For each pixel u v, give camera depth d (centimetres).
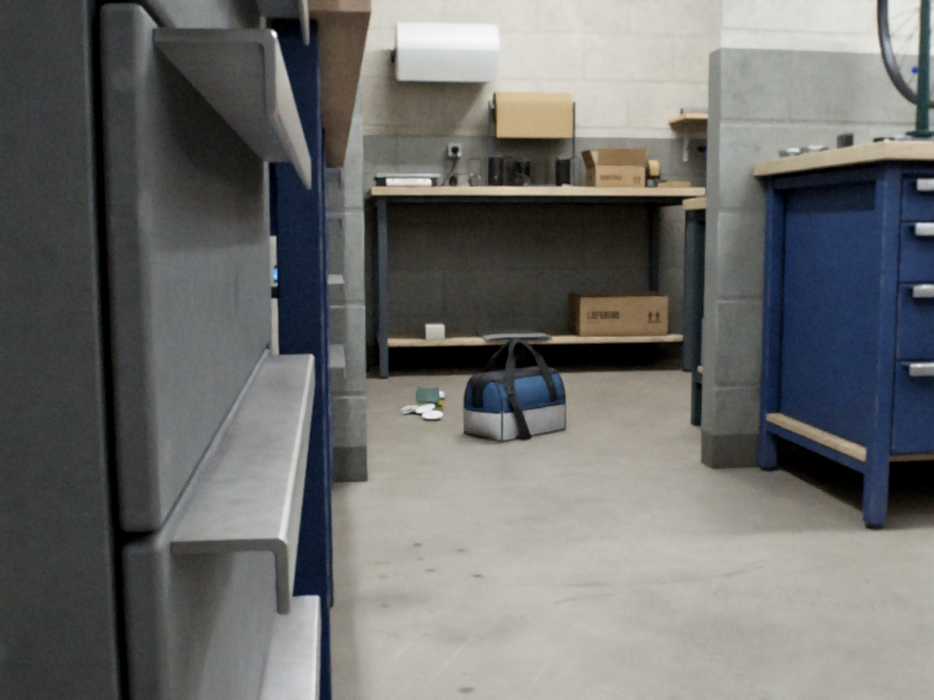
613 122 539.7
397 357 538.8
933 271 224.7
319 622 73.6
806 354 269.3
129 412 27.1
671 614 180.2
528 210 539.0
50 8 25.5
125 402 27.1
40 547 27.0
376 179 502.6
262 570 64.6
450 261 536.6
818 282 261.8
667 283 553.8
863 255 238.8
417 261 534.2
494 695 148.6
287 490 35.2
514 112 515.0
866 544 219.6
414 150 527.6
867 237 236.8
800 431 264.9
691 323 494.8
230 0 49.7
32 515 26.9
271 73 28.1
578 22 531.3
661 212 548.8
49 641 27.3
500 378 334.6
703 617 178.6
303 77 86.7
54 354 26.5
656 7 535.8
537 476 284.7
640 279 551.5
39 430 26.7
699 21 539.8
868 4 283.3
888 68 268.9
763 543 221.3
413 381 470.6
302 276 88.6
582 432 347.8
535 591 192.5
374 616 180.1
